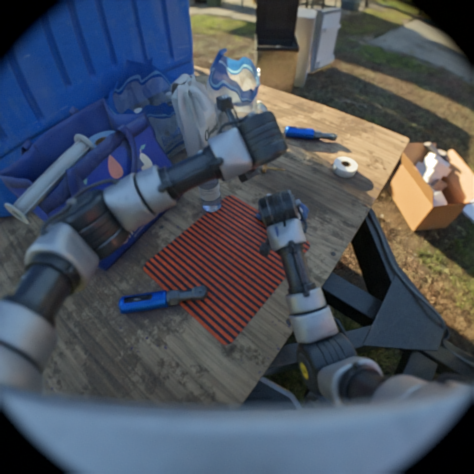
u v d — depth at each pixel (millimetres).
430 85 2812
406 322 663
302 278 472
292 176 907
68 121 613
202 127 774
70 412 100
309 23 2102
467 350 1039
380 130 1091
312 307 455
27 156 530
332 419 99
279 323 599
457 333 1092
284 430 97
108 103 801
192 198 850
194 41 3711
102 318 610
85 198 368
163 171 388
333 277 829
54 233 313
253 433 96
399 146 1019
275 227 501
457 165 1376
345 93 2539
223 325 597
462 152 1945
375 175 907
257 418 101
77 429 95
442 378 211
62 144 620
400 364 703
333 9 2411
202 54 3297
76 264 314
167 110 832
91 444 92
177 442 94
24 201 439
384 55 3363
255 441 94
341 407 108
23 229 786
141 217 390
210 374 535
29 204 445
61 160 497
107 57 766
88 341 576
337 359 411
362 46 3601
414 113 2335
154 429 97
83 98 780
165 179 380
